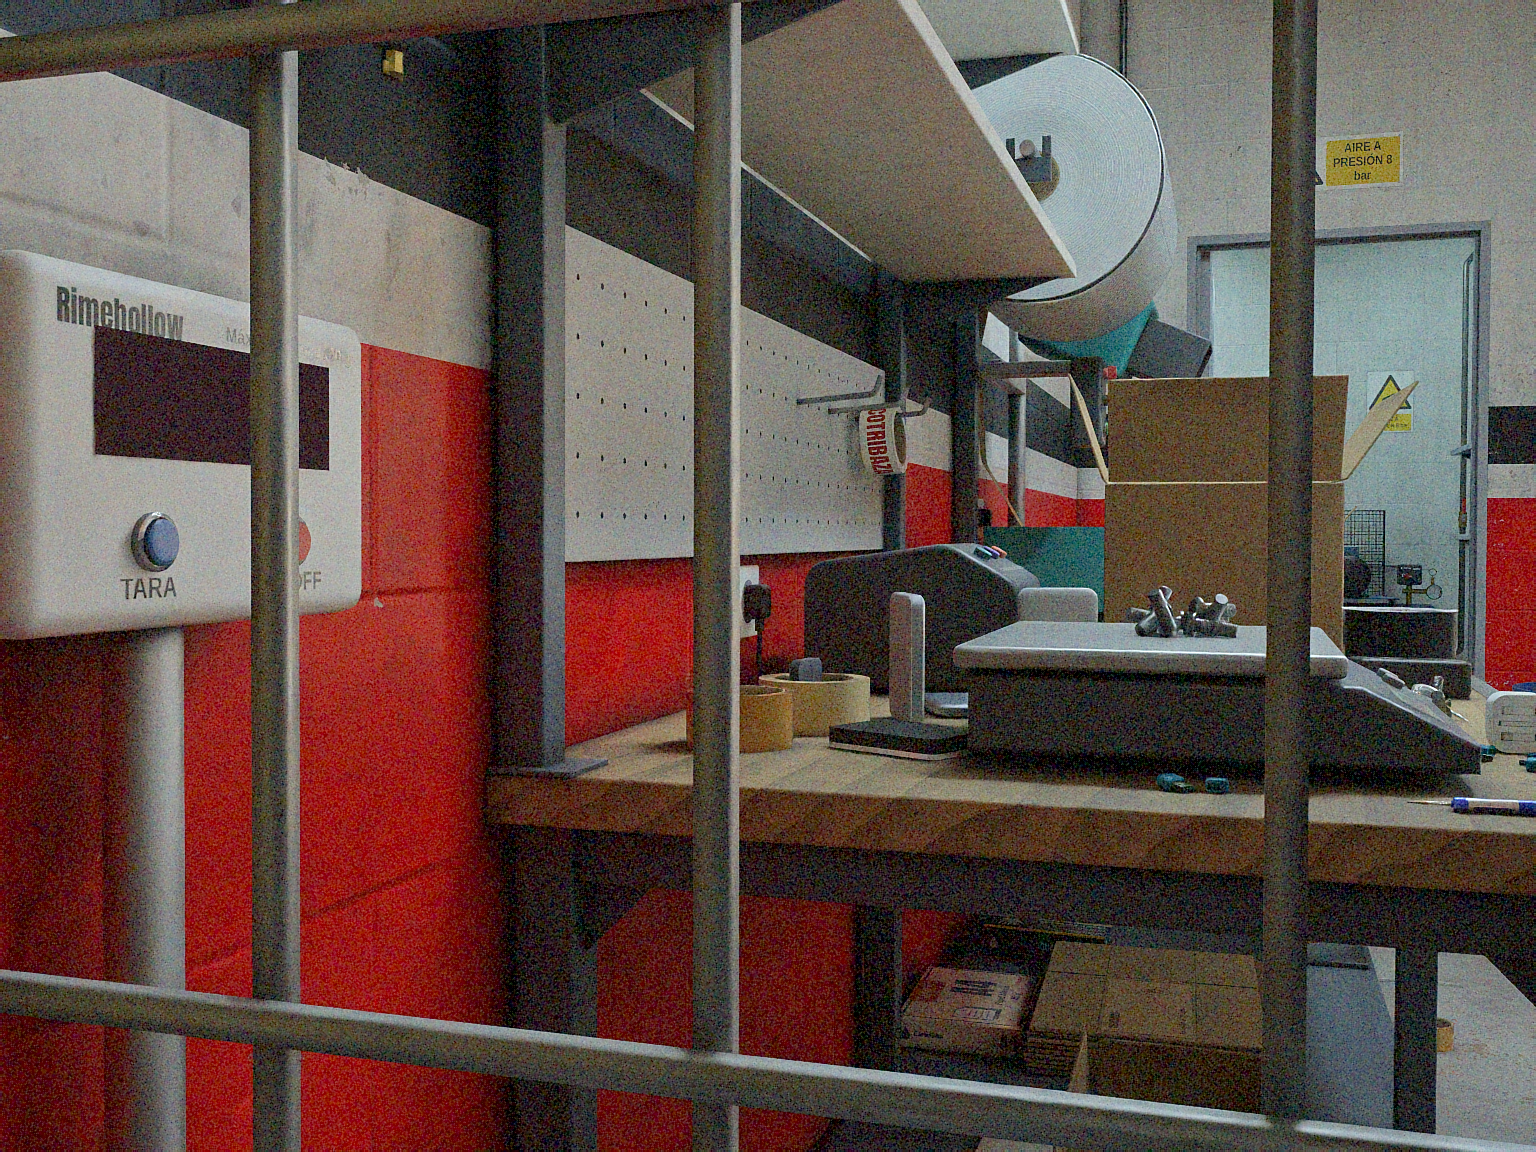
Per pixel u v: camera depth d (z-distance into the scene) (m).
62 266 0.617
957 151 1.525
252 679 0.153
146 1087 0.717
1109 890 1.042
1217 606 1.255
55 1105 0.734
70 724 0.741
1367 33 4.965
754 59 1.231
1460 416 7.184
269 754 0.152
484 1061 0.140
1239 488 1.980
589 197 1.322
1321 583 1.956
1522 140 4.830
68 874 0.740
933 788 1.077
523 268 1.137
